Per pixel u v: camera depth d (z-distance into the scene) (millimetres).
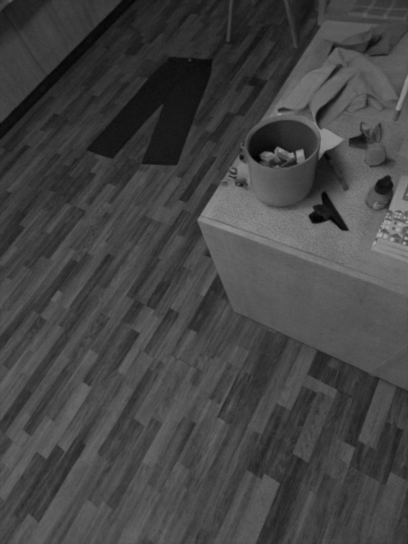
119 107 2471
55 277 1878
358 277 715
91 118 2477
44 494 1382
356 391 1331
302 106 934
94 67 2784
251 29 2591
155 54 2694
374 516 1148
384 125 884
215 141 2117
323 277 789
